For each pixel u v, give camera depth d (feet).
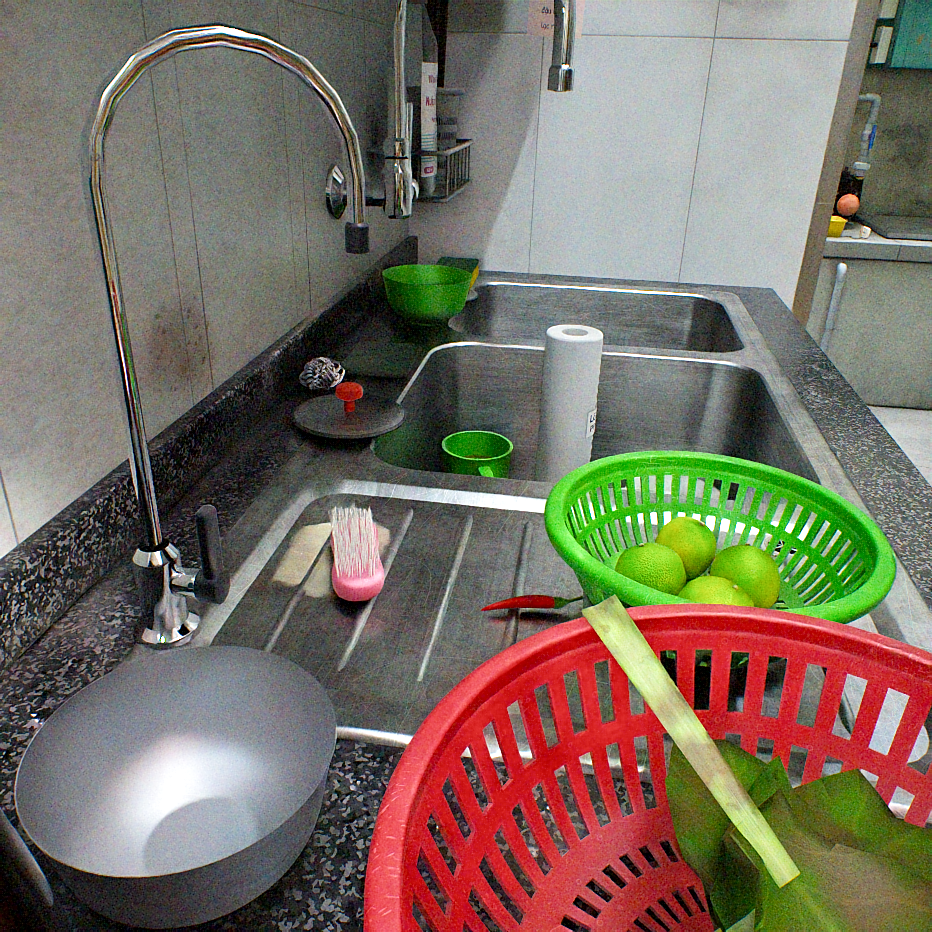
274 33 2.435
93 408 1.700
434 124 3.574
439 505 2.053
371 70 3.477
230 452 2.272
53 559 1.528
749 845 0.808
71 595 1.596
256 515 1.927
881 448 2.424
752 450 2.944
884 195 11.272
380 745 1.297
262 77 2.380
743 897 0.823
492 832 1.006
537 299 4.222
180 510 1.967
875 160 11.102
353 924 1.023
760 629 1.164
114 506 1.718
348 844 1.129
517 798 1.054
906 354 10.148
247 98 2.293
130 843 1.093
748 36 3.823
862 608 1.323
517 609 1.647
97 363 1.699
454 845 0.934
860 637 1.122
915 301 9.859
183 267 2.022
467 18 3.978
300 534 1.905
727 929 0.788
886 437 2.502
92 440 1.707
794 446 2.442
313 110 2.826
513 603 1.635
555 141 4.159
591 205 4.267
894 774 1.101
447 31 4.017
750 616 1.161
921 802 1.077
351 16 3.141
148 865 1.073
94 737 1.122
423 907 0.828
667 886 1.061
